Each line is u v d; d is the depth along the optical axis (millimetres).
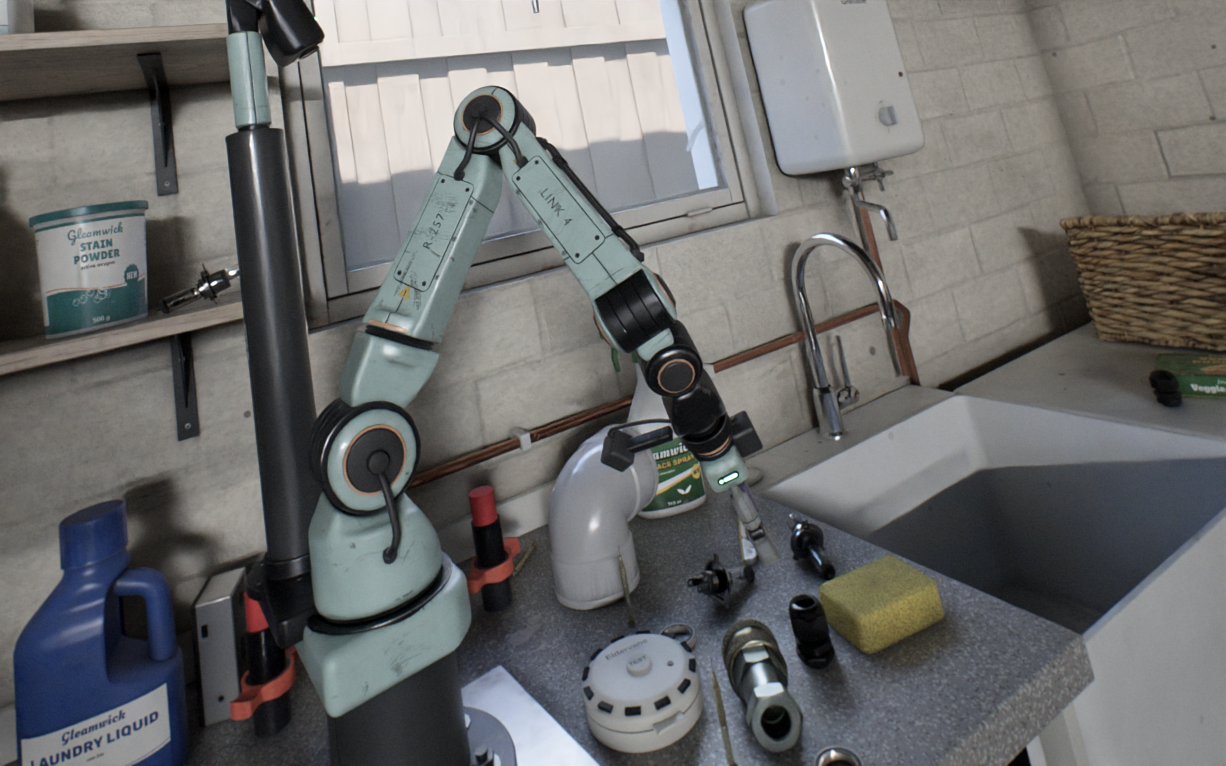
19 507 811
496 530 874
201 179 974
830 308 1415
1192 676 751
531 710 656
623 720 611
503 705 670
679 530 962
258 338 630
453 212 628
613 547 843
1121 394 1234
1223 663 780
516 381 1100
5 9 771
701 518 983
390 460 548
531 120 686
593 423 1139
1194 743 732
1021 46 1937
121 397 877
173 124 975
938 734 568
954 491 1275
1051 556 1206
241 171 656
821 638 664
